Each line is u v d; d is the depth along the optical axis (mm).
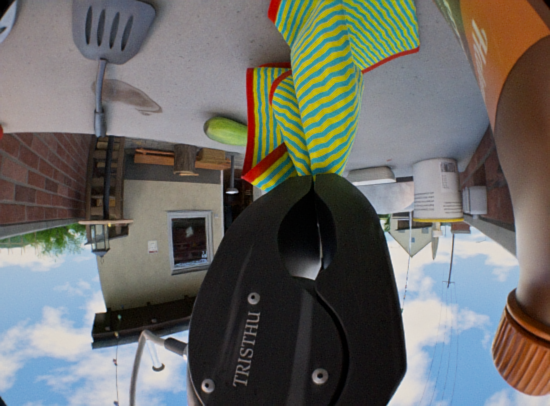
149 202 2930
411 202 960
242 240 72
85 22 59
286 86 138
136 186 2767
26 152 345
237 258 66
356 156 567
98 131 239
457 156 457
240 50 156
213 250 3818
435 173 514
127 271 2587
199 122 318
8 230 244
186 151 2567
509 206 186
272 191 103
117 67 136
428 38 108
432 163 520
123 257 2563
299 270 104
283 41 146
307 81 103
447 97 194
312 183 113
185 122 310
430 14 80
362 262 53
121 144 1715
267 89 157
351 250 57
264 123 165
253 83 157
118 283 2450
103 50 101
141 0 66
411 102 233
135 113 244
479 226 399
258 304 51
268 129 164
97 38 84
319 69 95
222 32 129
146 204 2892
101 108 182
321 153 118
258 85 157
